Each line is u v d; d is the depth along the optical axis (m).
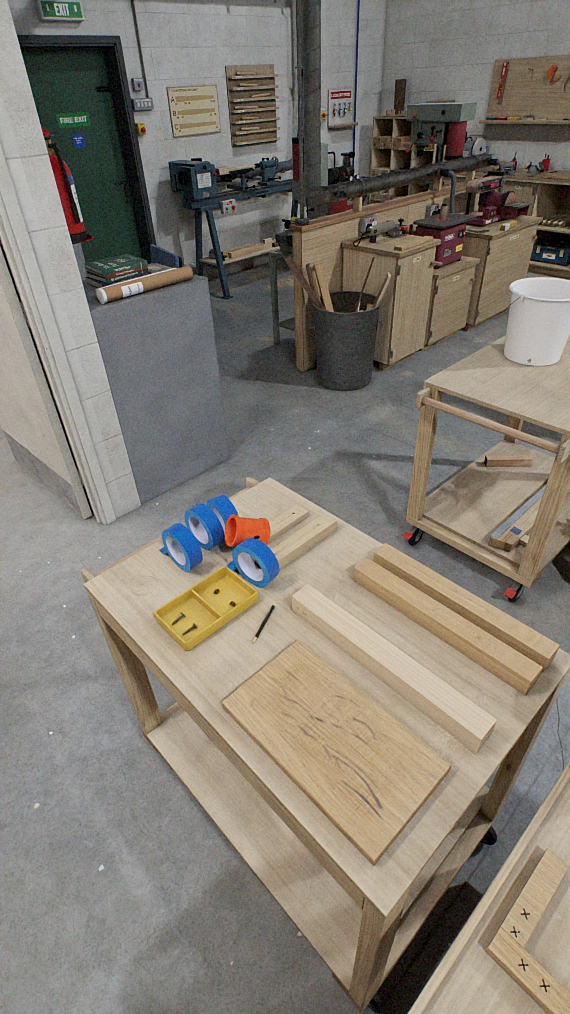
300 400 3.707
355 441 3.259
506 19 5.413
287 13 5.412
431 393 2.036
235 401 3.737
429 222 3.833
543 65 5.350
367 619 1.151
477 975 0.690
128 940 1.393
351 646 1.056
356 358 3.632
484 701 0.989
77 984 1.329
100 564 2.506
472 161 4.353
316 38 2.937
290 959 1.349
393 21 6.192
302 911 1.280
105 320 2.275
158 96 4.915
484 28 5.583
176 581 1.263
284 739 0.926
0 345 2.397
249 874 1.498
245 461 3.137
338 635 1.075
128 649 1.424
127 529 2.697
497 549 2.219
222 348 4.499
